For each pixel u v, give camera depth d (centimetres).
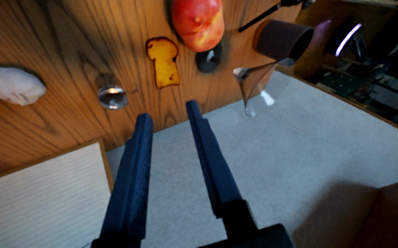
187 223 25.6
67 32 16.9
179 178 31.8
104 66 21.7
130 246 5.6
